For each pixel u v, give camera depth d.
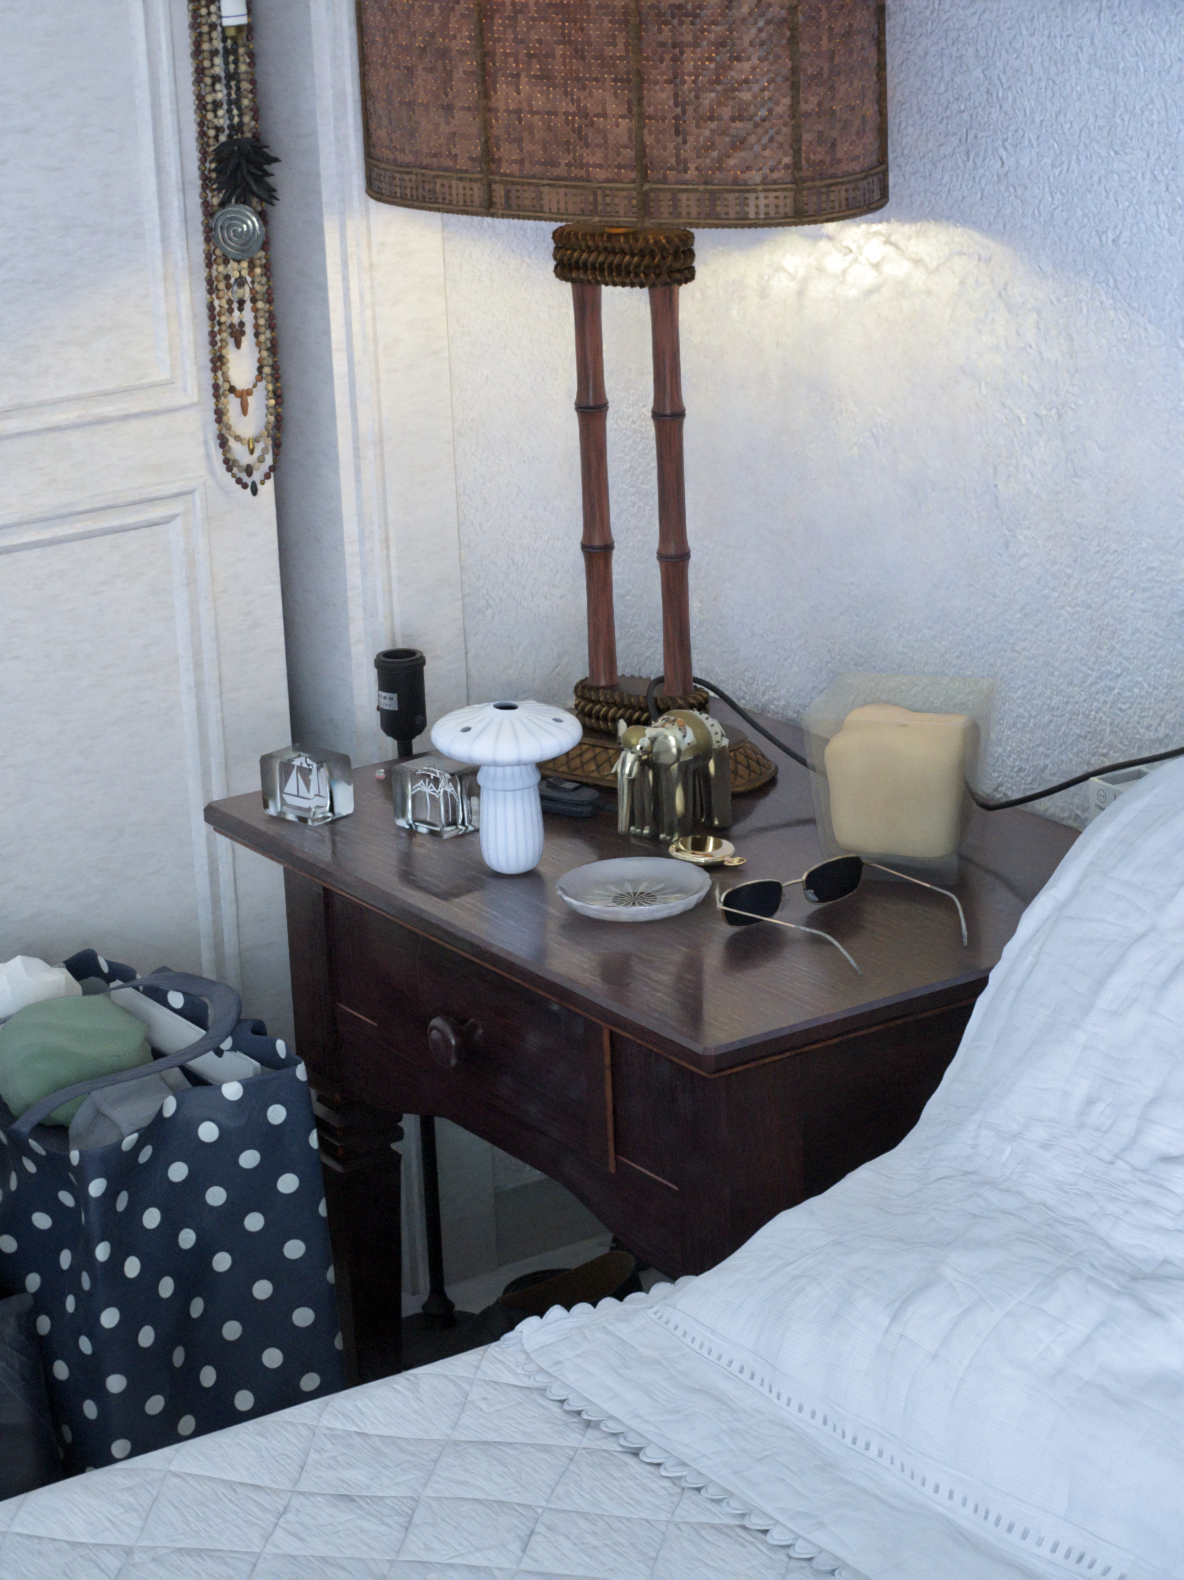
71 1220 2.965
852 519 3.207
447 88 2.971
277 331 3.400
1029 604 3.037
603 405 3.093
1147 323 2.857
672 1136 2.739
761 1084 2.676
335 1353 3.026
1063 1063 2.156
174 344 3.277
